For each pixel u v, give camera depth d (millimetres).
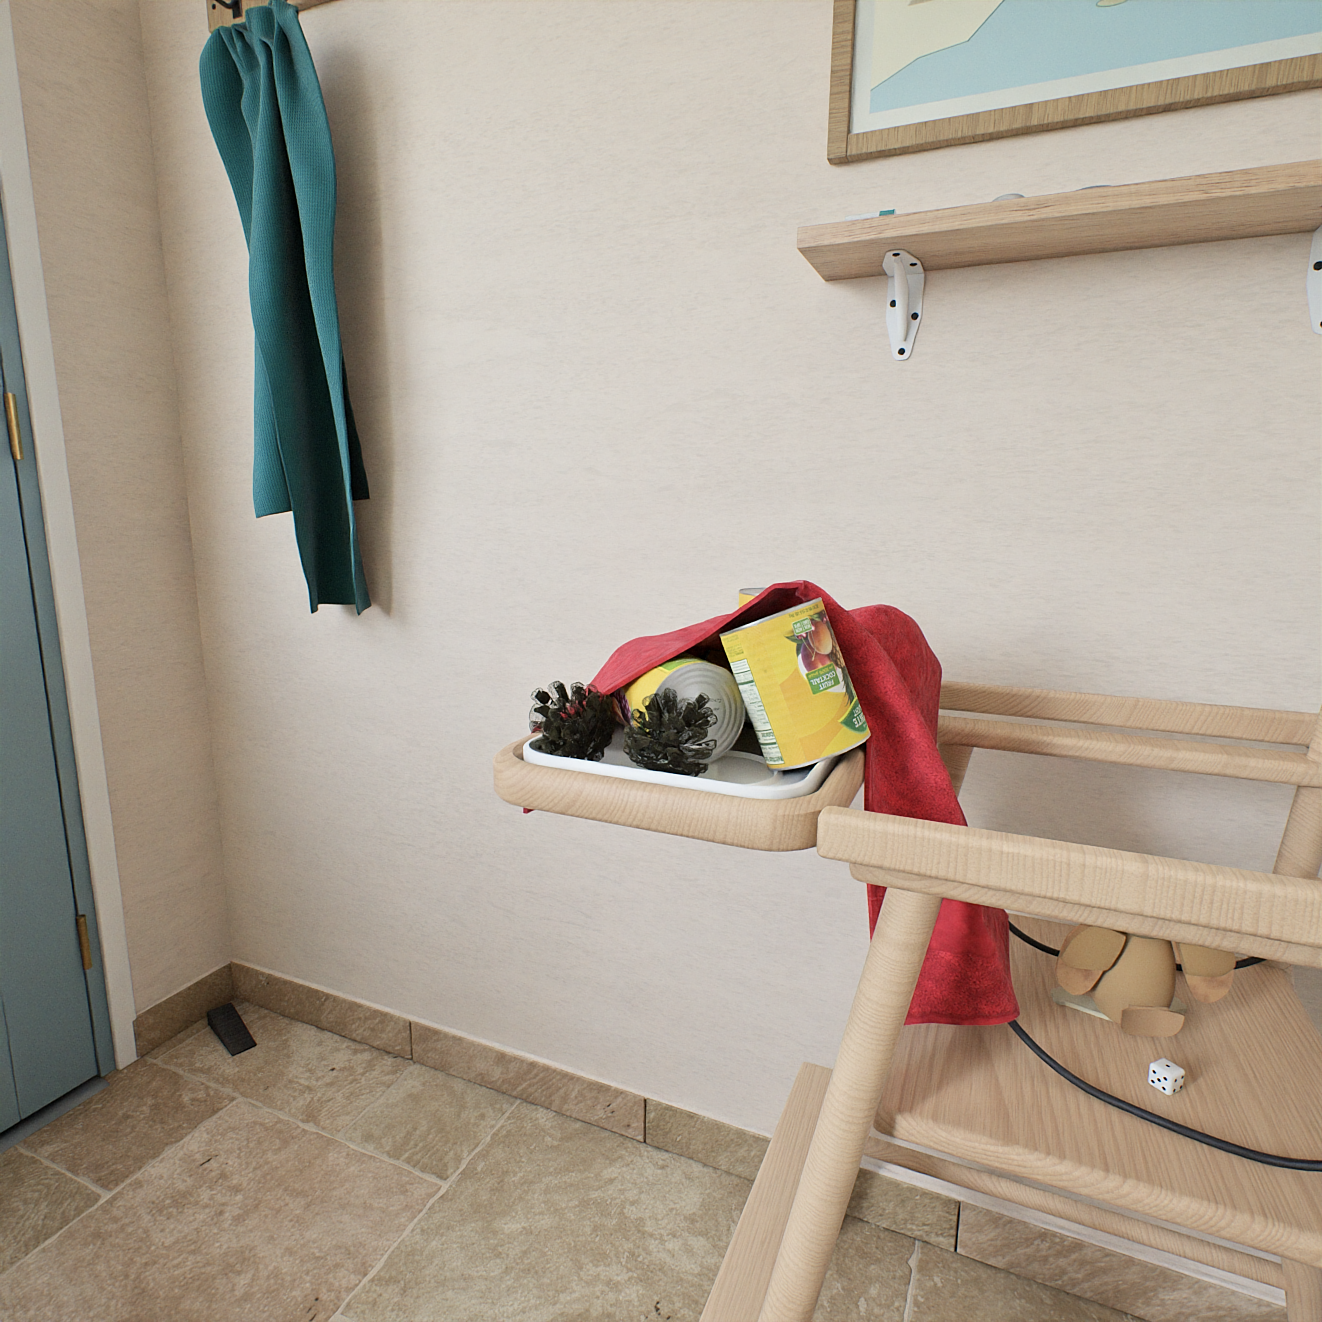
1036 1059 577
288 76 1067
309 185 1076
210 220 1273
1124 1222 850
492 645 1191
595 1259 1031
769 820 463
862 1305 975
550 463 1101
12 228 1119
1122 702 746
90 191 1217
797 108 900
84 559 1254
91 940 1313
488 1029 1325
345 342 1206
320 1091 1322
